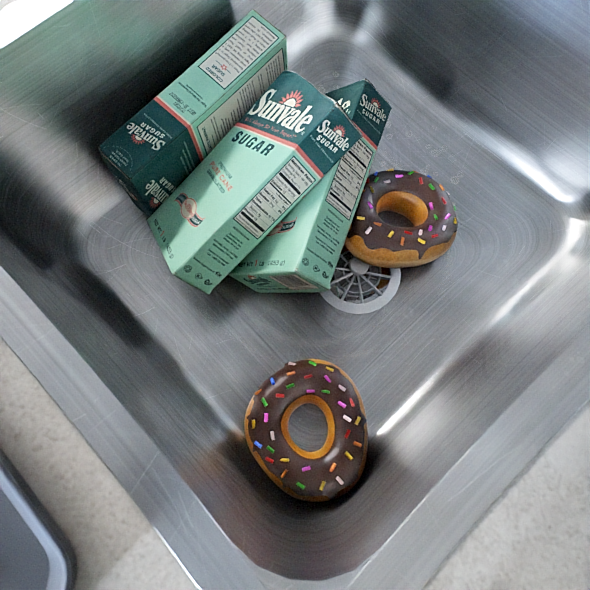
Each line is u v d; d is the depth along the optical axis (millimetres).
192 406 433
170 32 436
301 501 423
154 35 427
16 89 380
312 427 445
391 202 476
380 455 423
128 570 267
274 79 473
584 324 306
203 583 263
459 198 506
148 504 274
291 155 393
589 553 268
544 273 478
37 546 268
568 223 492
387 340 467
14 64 368
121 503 276
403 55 533
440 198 462
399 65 541
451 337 466
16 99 385
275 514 393
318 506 416
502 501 274
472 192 508
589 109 432
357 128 405
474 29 460
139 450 281
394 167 518
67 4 367
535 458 280
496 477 275
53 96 402
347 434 404
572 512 273
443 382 448
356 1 535
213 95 434
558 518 272
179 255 413
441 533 268
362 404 424
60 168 451
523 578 265
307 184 413
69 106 417
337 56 556
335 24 554
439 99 529
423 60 521
